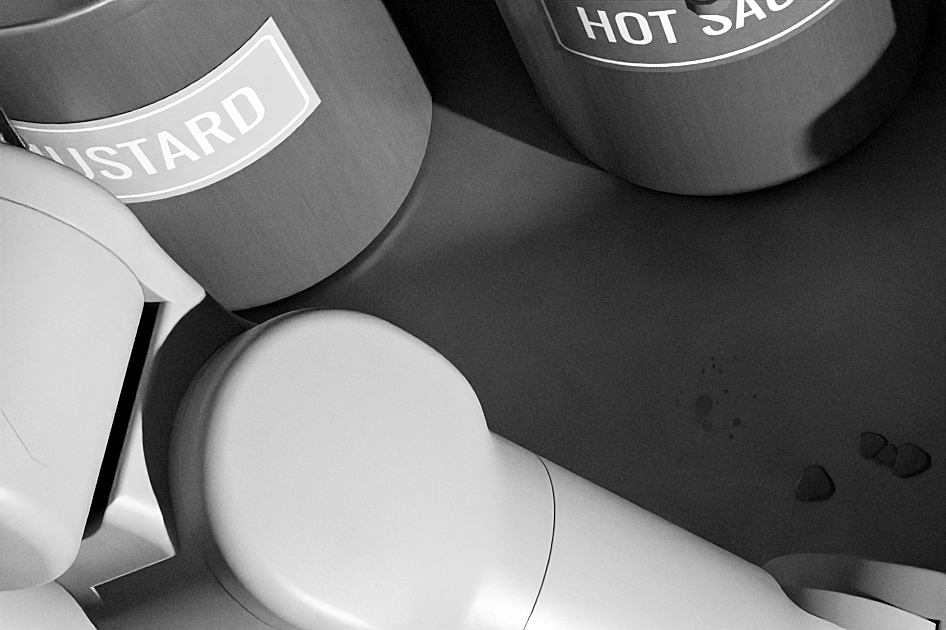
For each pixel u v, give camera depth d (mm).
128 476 486
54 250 473
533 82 888
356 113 859
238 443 482
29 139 811
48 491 465
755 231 874
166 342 498
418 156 910
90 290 478
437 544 500
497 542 512
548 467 537
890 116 880
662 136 847
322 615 485
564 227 893
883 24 835
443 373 513
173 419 495
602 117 852
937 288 847
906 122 877
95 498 502
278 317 499
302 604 483
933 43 888
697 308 866
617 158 876
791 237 869
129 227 489
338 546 487
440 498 503
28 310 467
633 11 780
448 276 896
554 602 518
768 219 874
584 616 521
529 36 833
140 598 510
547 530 521
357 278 905
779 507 827
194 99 796
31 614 646
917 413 829
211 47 783
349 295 903
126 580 511
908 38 858
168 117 799
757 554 822
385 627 492
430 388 509
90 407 477
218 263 876
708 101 824
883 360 841
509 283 889
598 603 523
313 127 842
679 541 548
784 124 842
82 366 475
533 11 809
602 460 850
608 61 811
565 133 895
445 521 502
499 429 865
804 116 843
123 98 786
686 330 864
